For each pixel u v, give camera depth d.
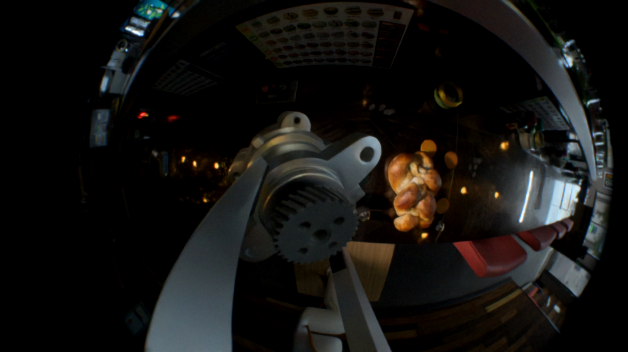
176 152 0.440
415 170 0.332
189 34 0.093
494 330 0.512
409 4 0.116
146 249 0.858
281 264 1.333
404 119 0.364
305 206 0.054
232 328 0.734
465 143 0.357
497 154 0.348
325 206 0.058
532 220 0.365
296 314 1.190
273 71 0.362
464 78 0.275
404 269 1.243
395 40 0.213
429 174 0.322
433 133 0.363
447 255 1.193
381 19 0.161
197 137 0.416
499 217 0.382
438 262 1.212
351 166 0.085
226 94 0.382
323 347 0.244
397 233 0.417
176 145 0.434
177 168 0.453
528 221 0.369
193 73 0.246
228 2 0.074
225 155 0.417
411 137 0.370
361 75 0.352
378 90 0.356
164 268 0.872
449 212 0.395
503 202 0.372
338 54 0.294
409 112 0.359
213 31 0.133
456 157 0.363
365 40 0.230
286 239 0.055
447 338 0.740
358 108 0.368
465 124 0.348
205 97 0.387
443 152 0.369
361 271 0.619
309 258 0.068
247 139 0.403
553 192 0.317
